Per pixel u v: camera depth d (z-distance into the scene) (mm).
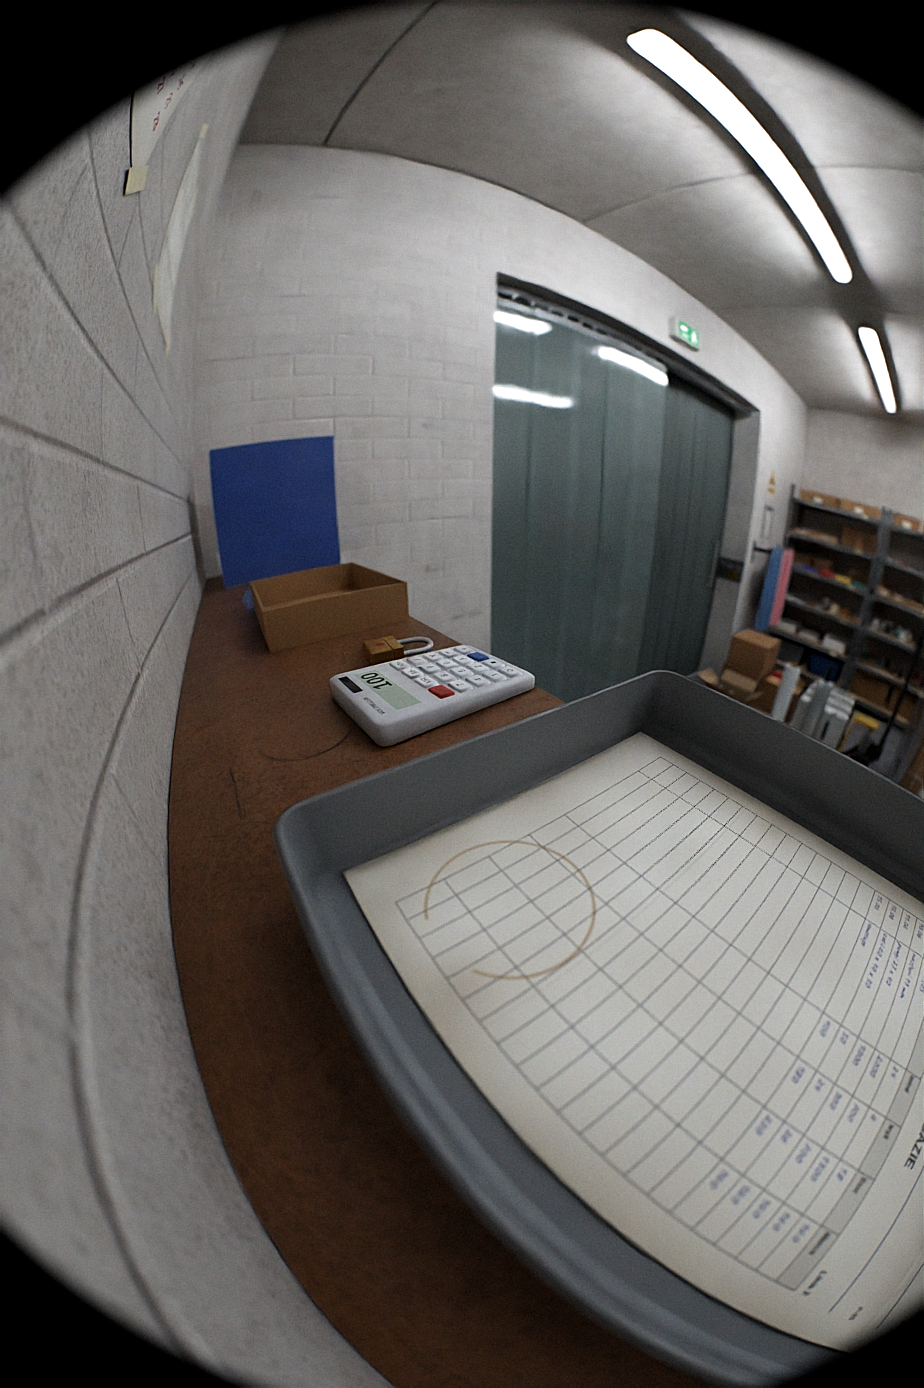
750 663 2872
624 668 2951
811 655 3610
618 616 2669
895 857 160
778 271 941
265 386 830
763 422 2425
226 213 380
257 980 124
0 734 55
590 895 166
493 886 171
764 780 228
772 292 1156
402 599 496
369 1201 59
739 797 220
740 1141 69
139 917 110
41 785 72
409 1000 124
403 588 490
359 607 465
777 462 2795
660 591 2855
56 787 82
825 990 111
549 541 2056
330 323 825
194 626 533
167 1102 56
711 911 155
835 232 474
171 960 120
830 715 2172
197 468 832
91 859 91
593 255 1099
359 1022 80
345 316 836
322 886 164
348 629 469
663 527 2581
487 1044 110
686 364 1801
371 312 871
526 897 166
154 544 310
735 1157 64
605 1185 64
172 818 194
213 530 948
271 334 746
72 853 80
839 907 145
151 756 202
